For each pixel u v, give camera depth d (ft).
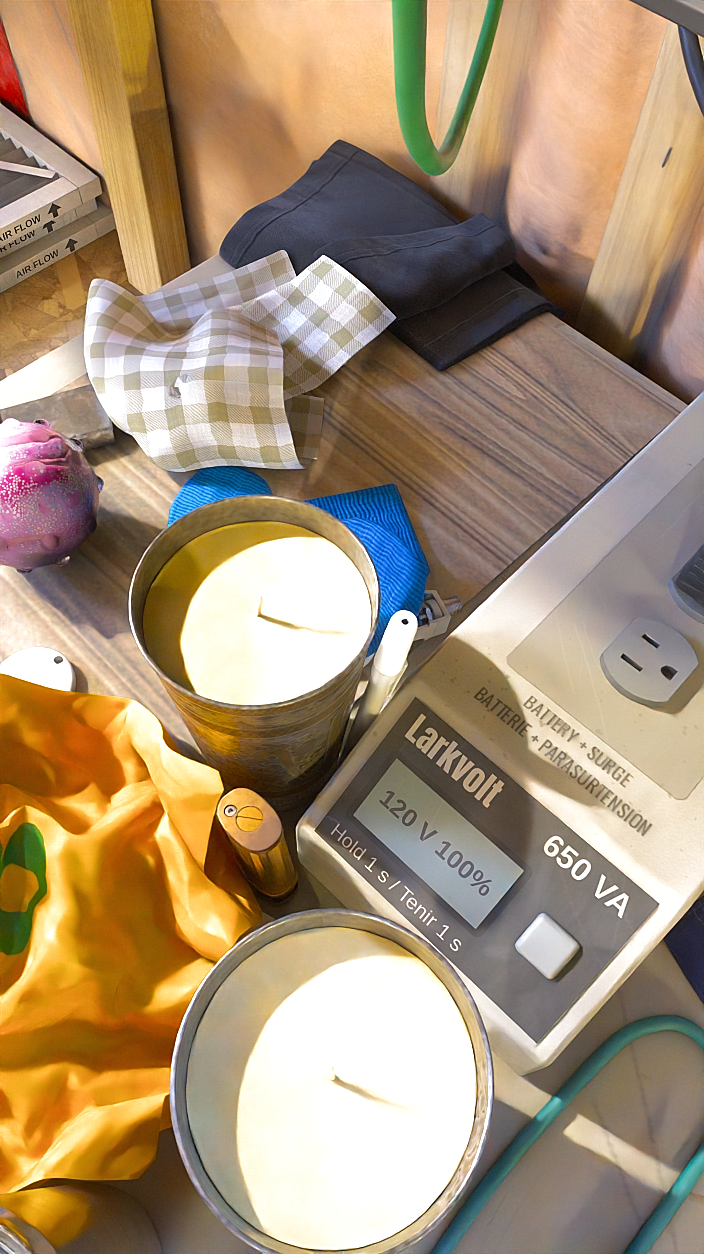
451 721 1.089
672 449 1.299
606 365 1.787
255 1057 0.809
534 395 1.742
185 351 1.624
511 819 1.056
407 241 1.873
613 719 1.088
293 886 1.223
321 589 1.042
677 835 1.021
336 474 1.634
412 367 1.769
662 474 1.276
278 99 2.228
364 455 1.657
